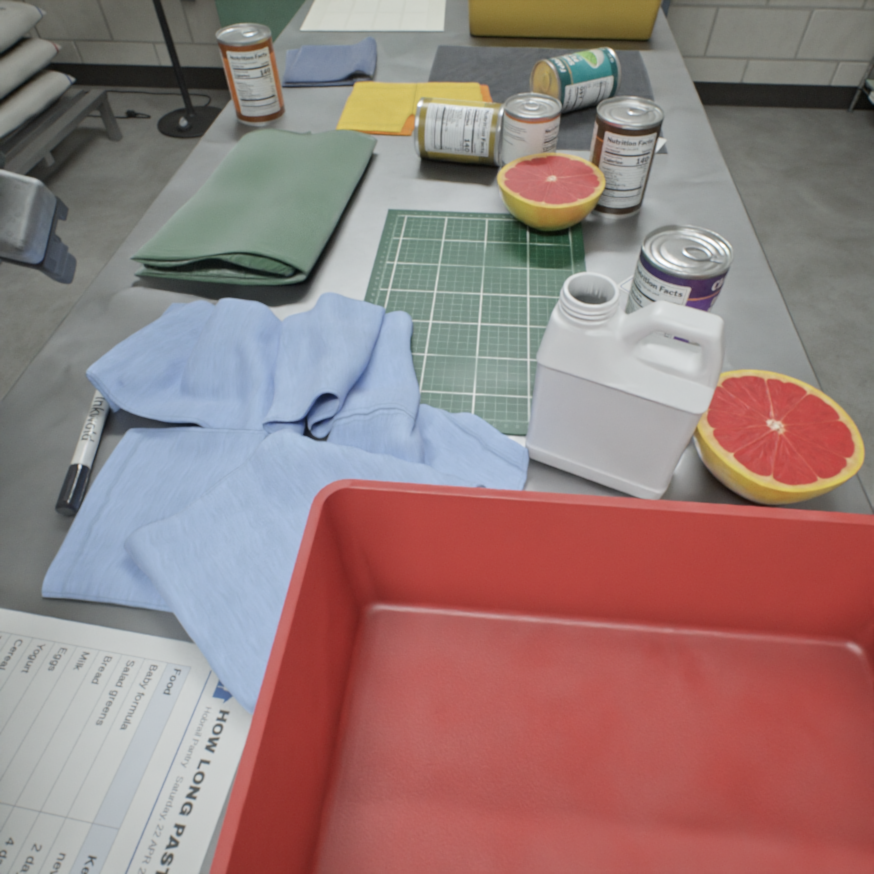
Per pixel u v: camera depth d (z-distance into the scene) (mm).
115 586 442
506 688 400
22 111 2387
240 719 391
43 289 2096
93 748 381
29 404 569
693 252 531
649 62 1103
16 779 370
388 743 379
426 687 400
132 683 406
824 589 378
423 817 353
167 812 359
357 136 861
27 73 2400
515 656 413
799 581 375
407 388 532
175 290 679
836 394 1763
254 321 593
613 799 359
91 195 2498
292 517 469
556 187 708
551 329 418
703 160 867
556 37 1180
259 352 570
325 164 797
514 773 368
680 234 549
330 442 506
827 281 2106
